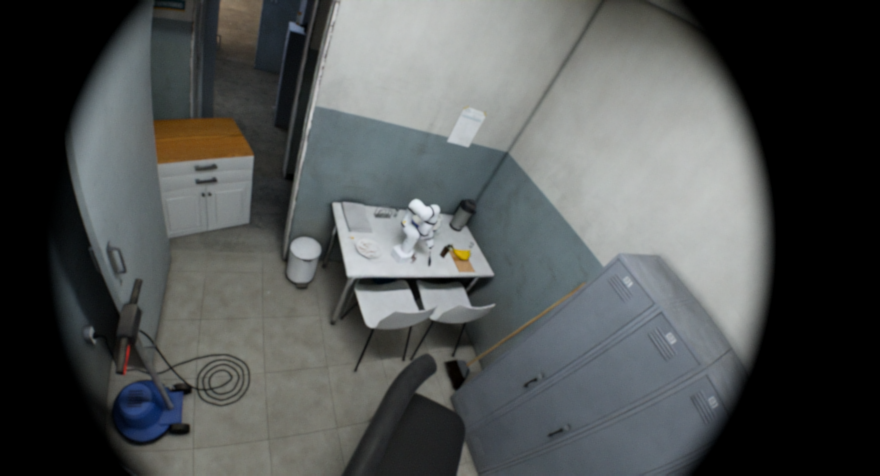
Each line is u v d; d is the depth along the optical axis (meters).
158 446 1.588
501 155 2.734
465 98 2.226
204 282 2.433
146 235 1.748
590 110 2.040
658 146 1.652
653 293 1.288
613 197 1.895
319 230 2.754
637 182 1.762
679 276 1.540
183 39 2.346
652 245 1.676
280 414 2.011
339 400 2.228
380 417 1.445
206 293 2.378
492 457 2.074
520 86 2.274
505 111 2.405
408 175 2.595
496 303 2.772
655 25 1.613
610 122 1.913
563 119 2.234
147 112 1.555
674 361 1.178
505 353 2.045
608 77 1.916
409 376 1.634
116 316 1.893
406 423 1.803
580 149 2.109
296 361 2.304
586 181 2.065
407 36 1.803
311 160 2.232
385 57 1.860
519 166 2.605
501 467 1.991
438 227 2.753
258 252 2.840
